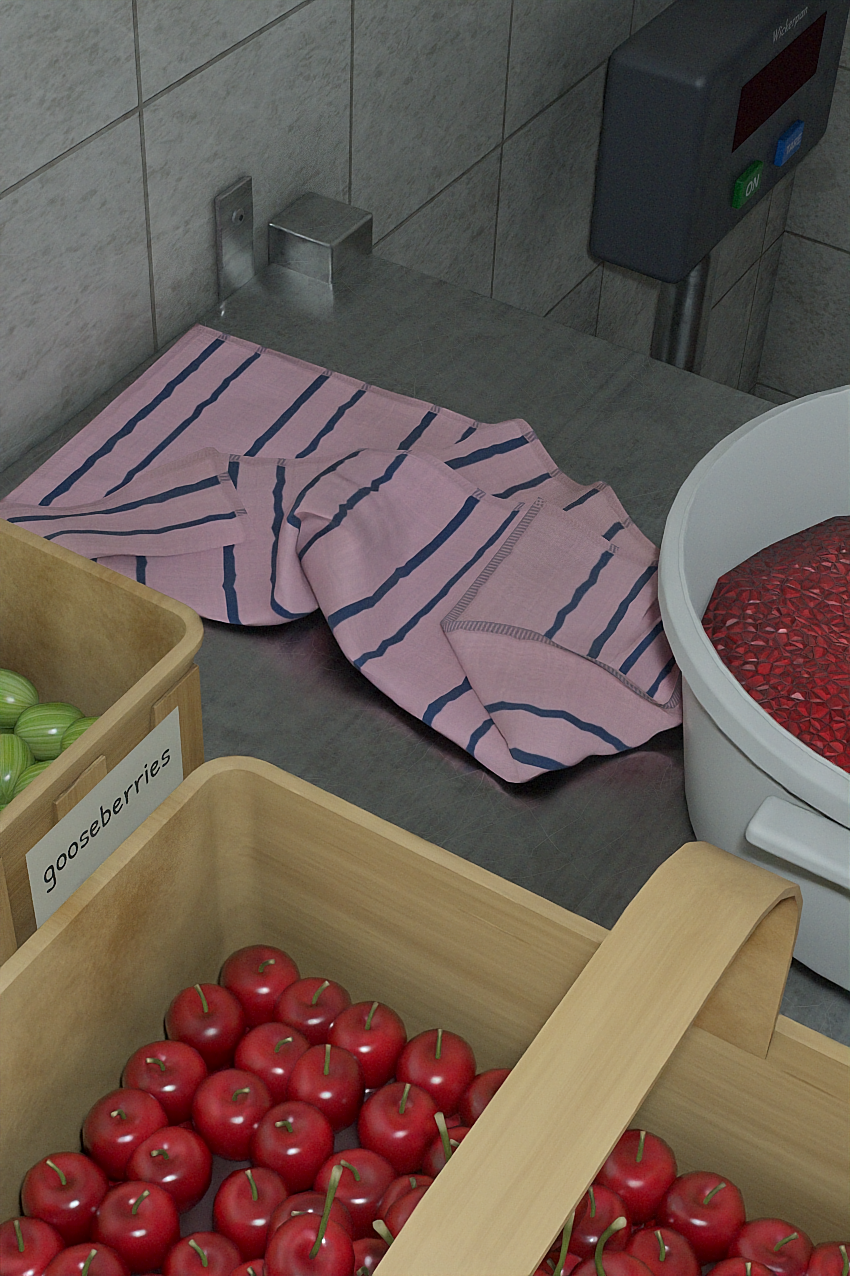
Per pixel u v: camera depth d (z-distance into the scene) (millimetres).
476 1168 327
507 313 848
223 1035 503
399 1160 482
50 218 724
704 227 1082
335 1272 433
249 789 513
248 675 677
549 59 1048
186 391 795
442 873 490
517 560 712
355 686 675
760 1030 455
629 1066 343
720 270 1454
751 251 1503
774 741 525
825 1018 580
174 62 753
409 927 508
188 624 578
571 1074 341
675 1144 497
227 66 785
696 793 609
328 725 661
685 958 361
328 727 660
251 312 840
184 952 527
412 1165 485
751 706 534
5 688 609
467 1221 319
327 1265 433
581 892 612
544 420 792
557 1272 412
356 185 918
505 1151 329
